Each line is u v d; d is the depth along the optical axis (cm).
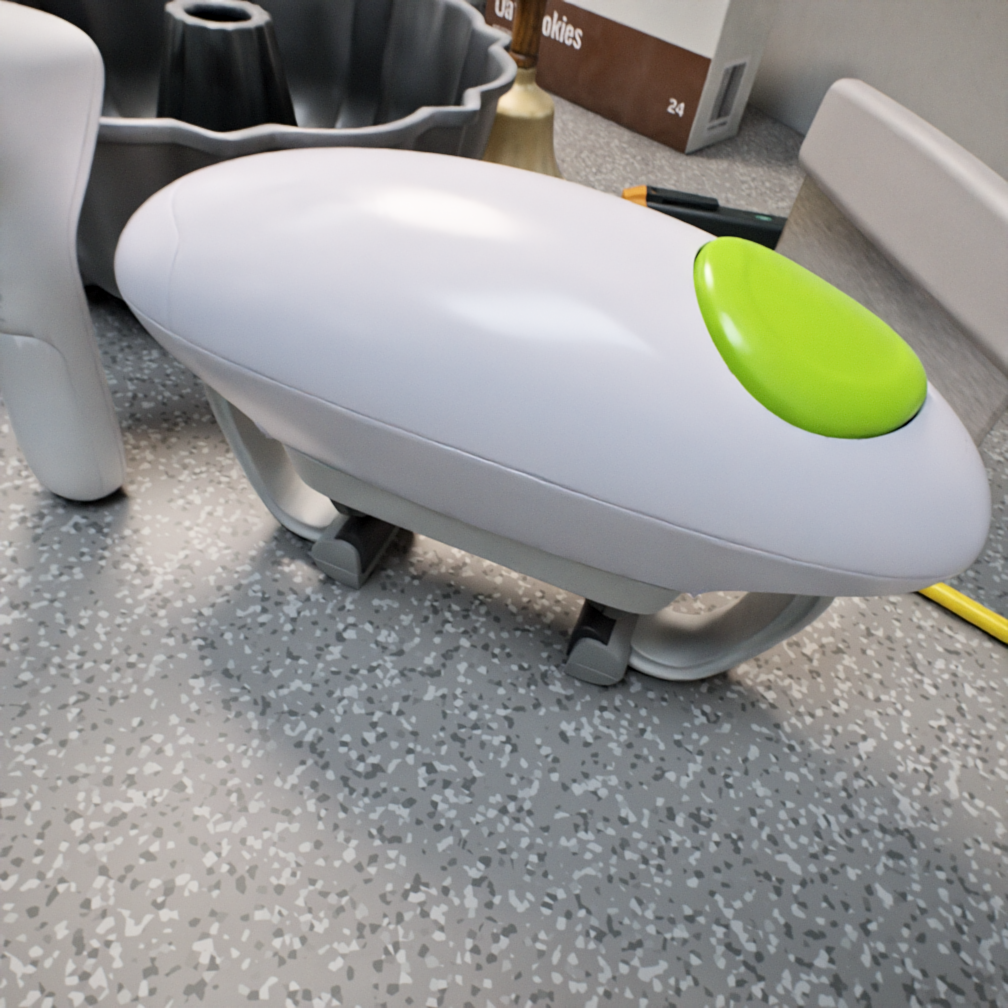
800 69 62.3
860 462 16.3
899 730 25.6
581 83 59.2
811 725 25.3
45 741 21.8
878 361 16.7
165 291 19.3
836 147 32.4
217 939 19.0
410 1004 18.6
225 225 18.5
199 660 24.1
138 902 19.4
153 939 18.9
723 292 16.3
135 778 21.4
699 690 25.6
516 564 21.8
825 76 60.7
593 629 23.8
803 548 16.8
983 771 24.9
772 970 20.1
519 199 17.6
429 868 20.8
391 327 16.8
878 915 21.4
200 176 20.2
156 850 20.2
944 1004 20.1
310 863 20.5
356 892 20.1
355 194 17.9
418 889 20.4
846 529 16.5
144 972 18.4
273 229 17.9
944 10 52.2
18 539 26.3
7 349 22.4
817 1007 19.7
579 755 23.5
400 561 27.7
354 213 17.6
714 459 16.1
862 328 17.1
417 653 25.2
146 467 29.2
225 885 19.9
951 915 21.7
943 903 21.9
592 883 21.0
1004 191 25.4
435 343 16.6
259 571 26.6
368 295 17.0
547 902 20.6
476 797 22.2
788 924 21.0
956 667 27.6
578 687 25.1
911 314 29.8
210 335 18.8
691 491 16.4
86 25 41.8
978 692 27.0
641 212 18.2
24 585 25.1
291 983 18.6
